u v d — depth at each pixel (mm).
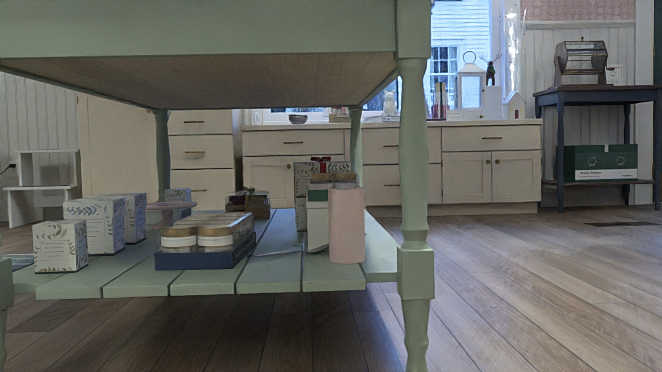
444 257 2441
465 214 3970
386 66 1343
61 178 4237
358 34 1096
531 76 4319
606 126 4359
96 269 1261
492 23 4391
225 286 1099
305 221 1773
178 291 1096
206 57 1160
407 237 1116
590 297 1748
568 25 4299
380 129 3858
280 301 1784
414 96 1096
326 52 1097
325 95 2012
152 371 1232
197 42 1087
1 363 1110
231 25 1087
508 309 1639
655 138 3947
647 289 1828
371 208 3945
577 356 1262
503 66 4329
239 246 1309
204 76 1445
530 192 3923
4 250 2893
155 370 1237
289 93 1915
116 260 1364
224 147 3798
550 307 1650
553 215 3824
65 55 1079
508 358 1260
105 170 3785
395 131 3862
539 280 1984
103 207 1415
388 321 1551
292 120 4029
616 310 1605
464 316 1581
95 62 1191
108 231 1423
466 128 3877
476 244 2750
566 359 1246
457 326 1494
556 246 2646
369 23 1096
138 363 1281
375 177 3873
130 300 1839
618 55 4336
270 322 1567
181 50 1086
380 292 1868
